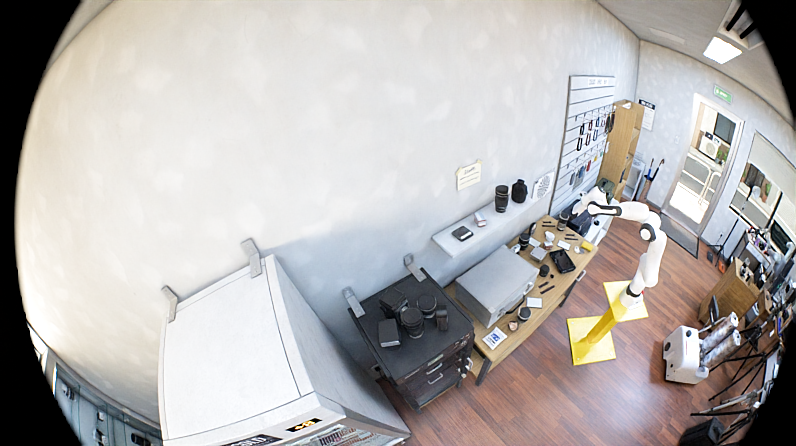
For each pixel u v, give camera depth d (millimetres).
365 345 1372
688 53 1095
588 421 1146
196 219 560
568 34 1015
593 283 2125
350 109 690
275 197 692
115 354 416
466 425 1398
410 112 805
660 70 1767
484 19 735
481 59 833
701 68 1101
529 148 1303
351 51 593
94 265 320
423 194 1028
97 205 298
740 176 1071
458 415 1472
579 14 974
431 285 1085
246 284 630
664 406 886
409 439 1363
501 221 1198
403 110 787
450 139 960
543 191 1654
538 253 1542
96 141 238
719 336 719
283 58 505
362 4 522
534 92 1096
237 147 554
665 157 2323
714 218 1700
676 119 1895
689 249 1991
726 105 958
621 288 1352
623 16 1090
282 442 394
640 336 1513
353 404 598
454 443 1298
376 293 1086
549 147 1433
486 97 947
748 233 1003
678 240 2172
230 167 567
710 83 1074
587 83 1330
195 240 581
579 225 1727
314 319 862
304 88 582
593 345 1627
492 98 967
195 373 392
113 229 364
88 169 241
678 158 2105
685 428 565
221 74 429
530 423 1297
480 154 1098
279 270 706
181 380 366
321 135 683
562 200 1937
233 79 457
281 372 424
